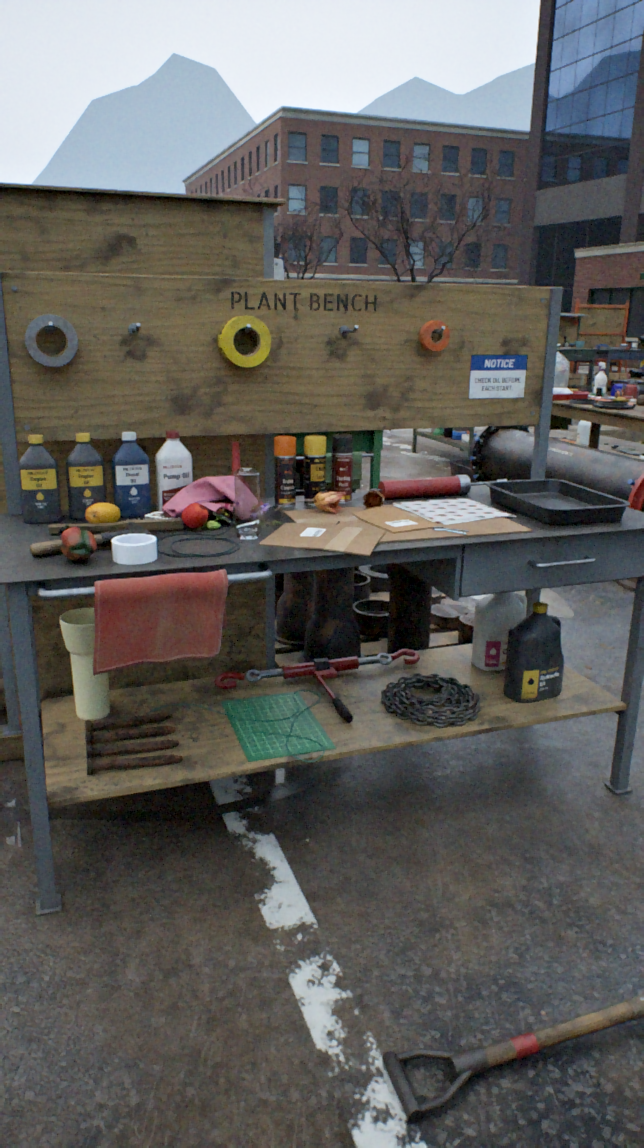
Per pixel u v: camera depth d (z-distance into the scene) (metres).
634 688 2.464
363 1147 1.460
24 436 2.258
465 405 2.679
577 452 5.477
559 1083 1.588
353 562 2.041
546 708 2.452
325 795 2.527
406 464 8.161
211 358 2.366
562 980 1.835
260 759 2.144
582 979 1.839
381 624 3.419
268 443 2.696
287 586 3.353
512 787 2.585
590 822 2.412
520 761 2.737
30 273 2.150
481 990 1.805
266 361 2.421
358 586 3.626
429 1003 1.769
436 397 2.636
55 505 2.208
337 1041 1.673
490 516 2.326
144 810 2.437
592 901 2.085
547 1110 1.534
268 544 2.029
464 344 2.616
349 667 2.657
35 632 2.611
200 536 2.108
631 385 12.464
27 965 1.855
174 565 1.864
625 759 2.536
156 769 2.094
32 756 1.896
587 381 15.818
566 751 2.805
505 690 2.522
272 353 2.420
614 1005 1.697
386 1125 1.500
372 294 2.470
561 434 10.423
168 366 2.332
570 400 6.138
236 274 2.505
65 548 1.858
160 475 2.292
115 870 2.174
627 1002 1.698
